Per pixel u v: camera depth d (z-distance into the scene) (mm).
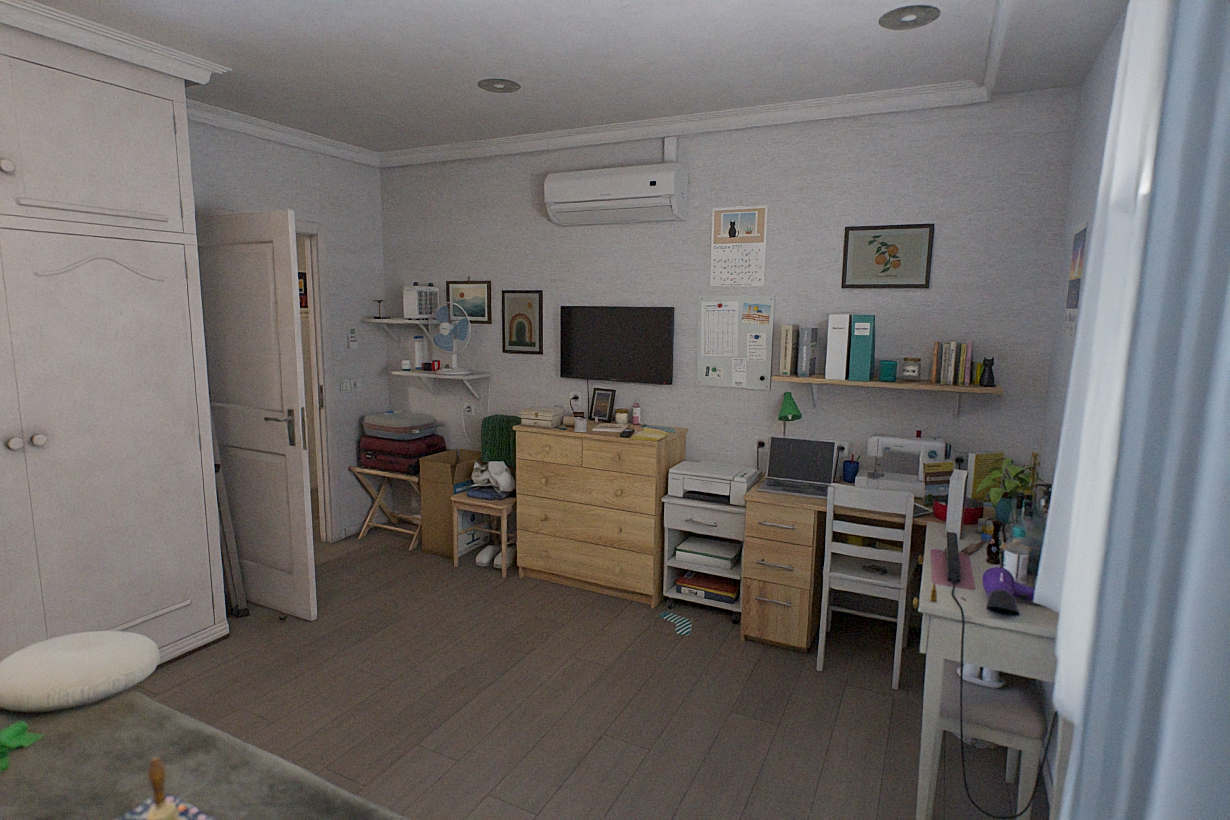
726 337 3615
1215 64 589
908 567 2775
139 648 1772
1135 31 1224
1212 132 495
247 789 1362
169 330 2836
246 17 2344
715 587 3449
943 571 2144
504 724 2543
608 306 3825
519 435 3769
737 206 3503
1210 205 493
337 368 4385
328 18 2343
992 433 3110
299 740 2433
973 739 2448
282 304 3131
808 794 2197
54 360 2477
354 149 4249
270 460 3324
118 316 2657
